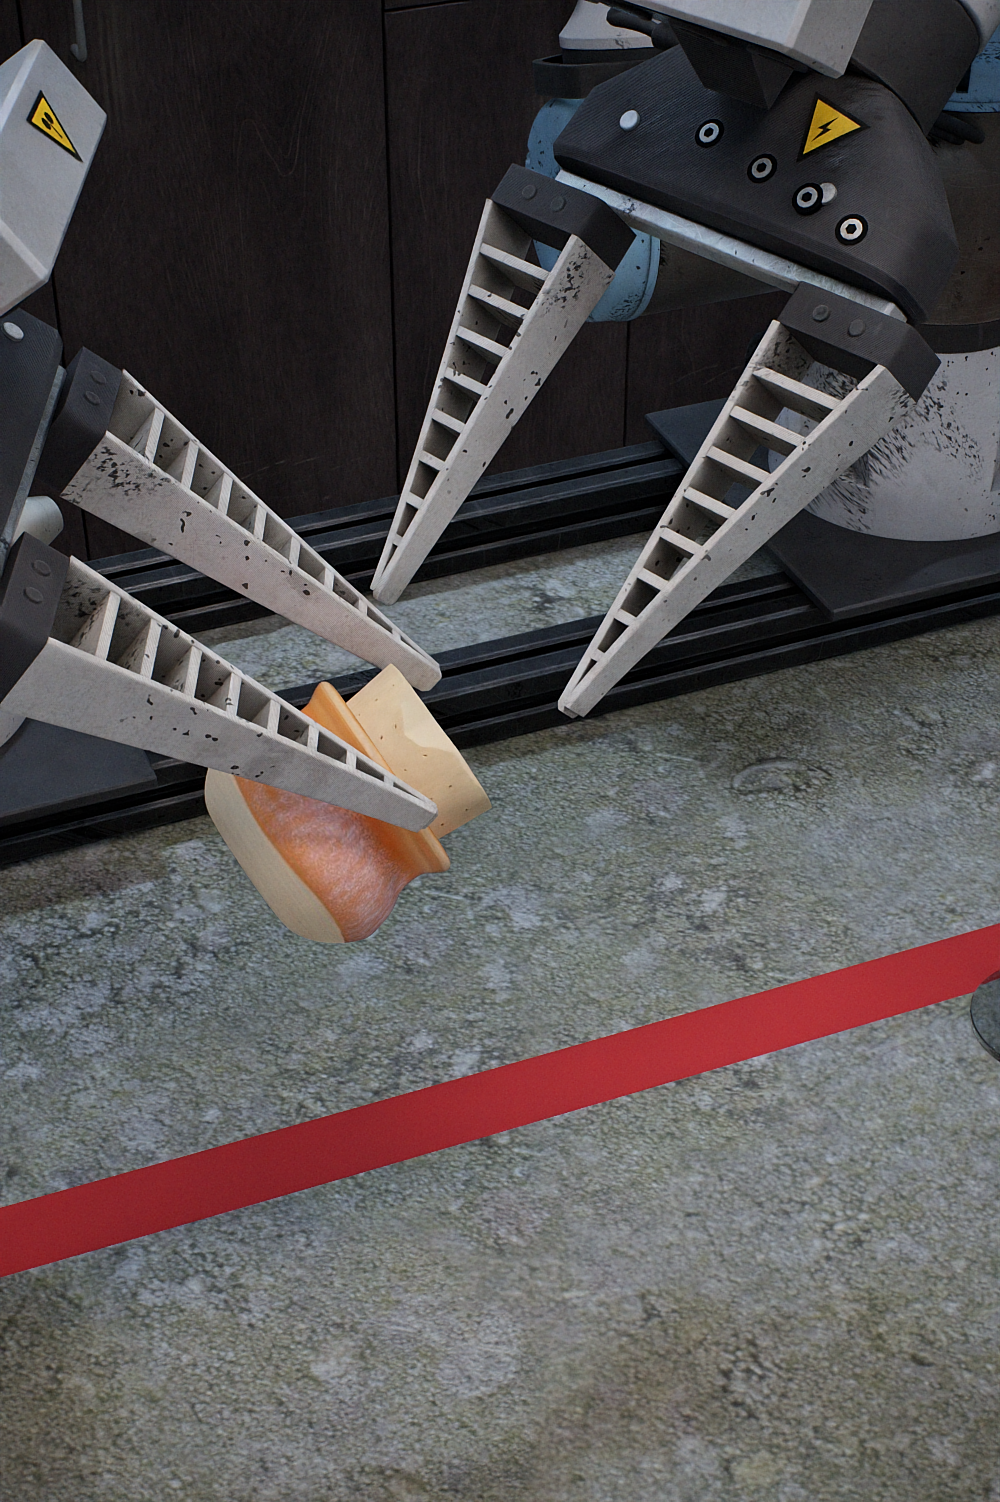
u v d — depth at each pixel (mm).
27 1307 684
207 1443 645
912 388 546
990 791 886
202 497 590
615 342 2470
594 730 918
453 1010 788
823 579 941
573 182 609
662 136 581
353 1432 648
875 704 932
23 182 461
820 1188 722
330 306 2304
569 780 892
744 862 852
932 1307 684
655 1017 785
